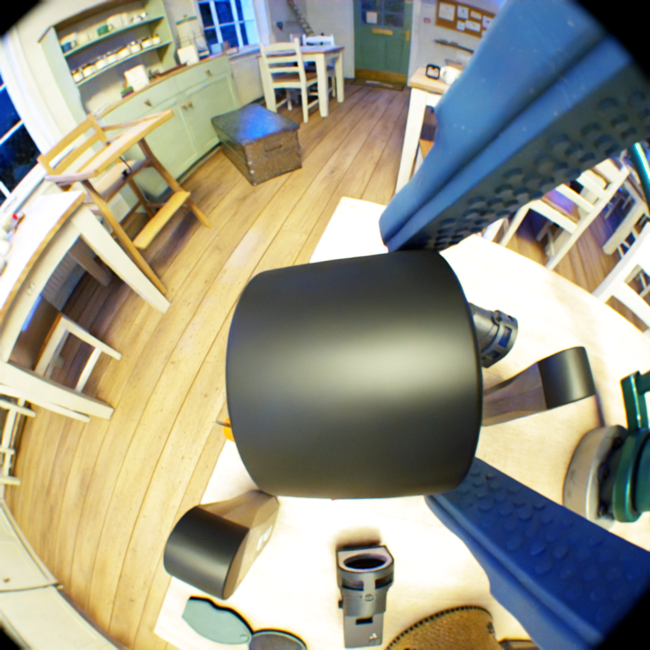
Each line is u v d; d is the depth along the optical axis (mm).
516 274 306
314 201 1469
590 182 539
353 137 1839
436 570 172
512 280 302
